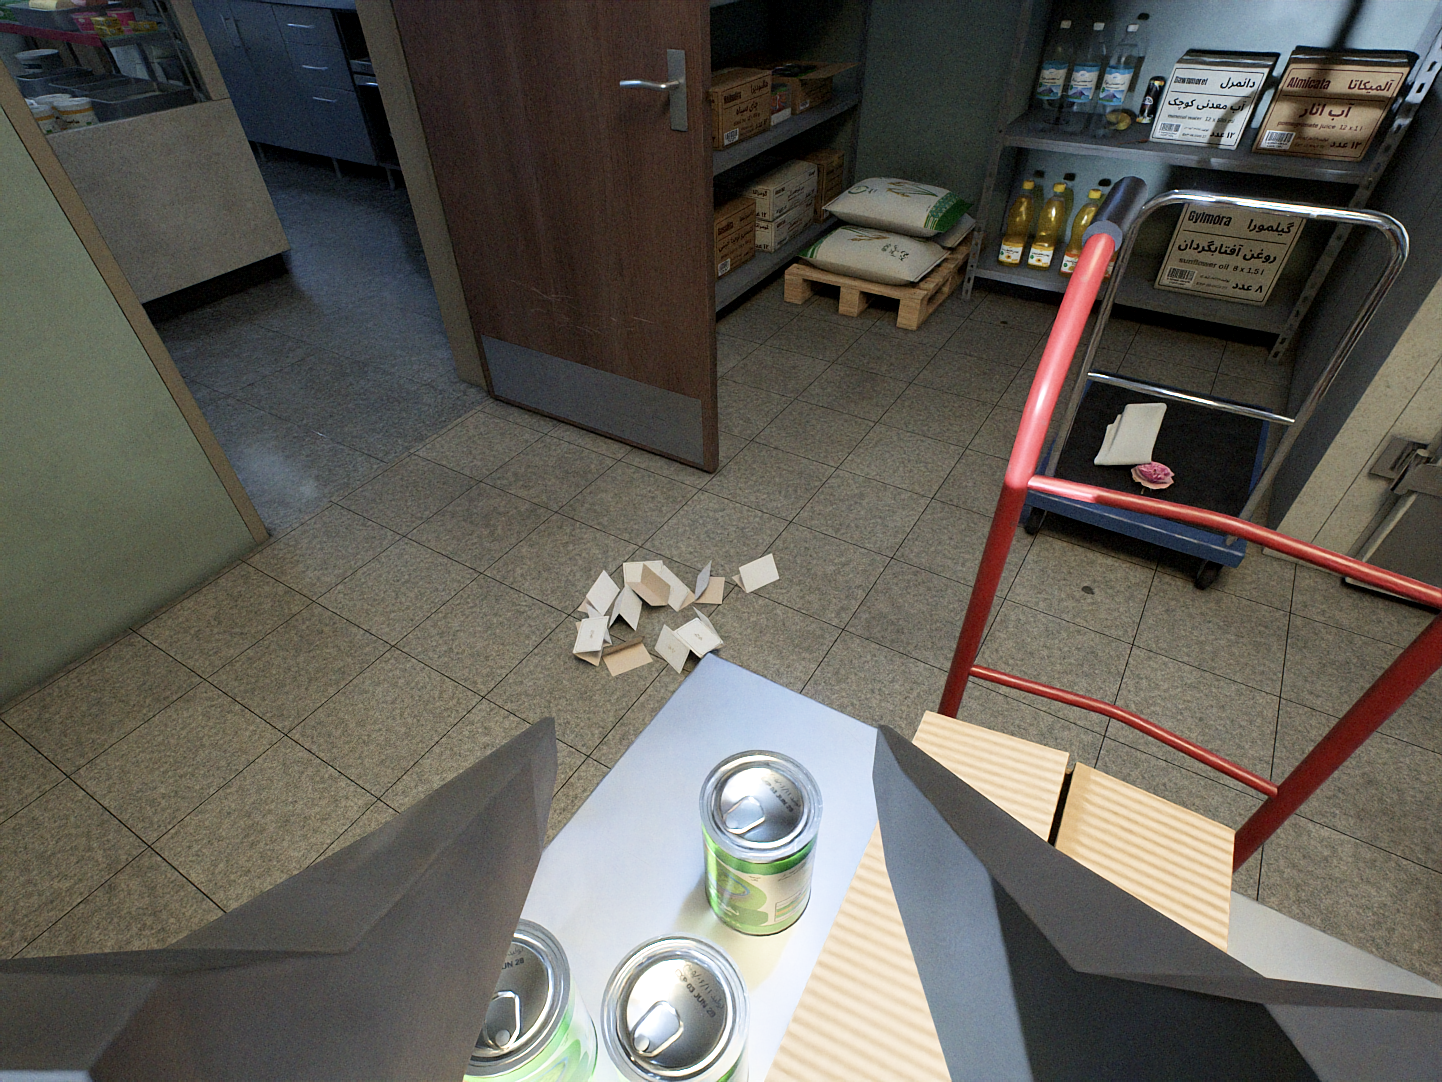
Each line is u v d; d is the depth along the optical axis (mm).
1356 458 1780
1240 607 1882
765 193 3096
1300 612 1866
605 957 497
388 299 3330
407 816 91
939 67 3134
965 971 89
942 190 3090
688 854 548
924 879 100
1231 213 2658
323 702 1722
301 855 1455
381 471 2378
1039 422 691
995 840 88
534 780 110
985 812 95
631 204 1895
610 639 1844
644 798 581
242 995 55
